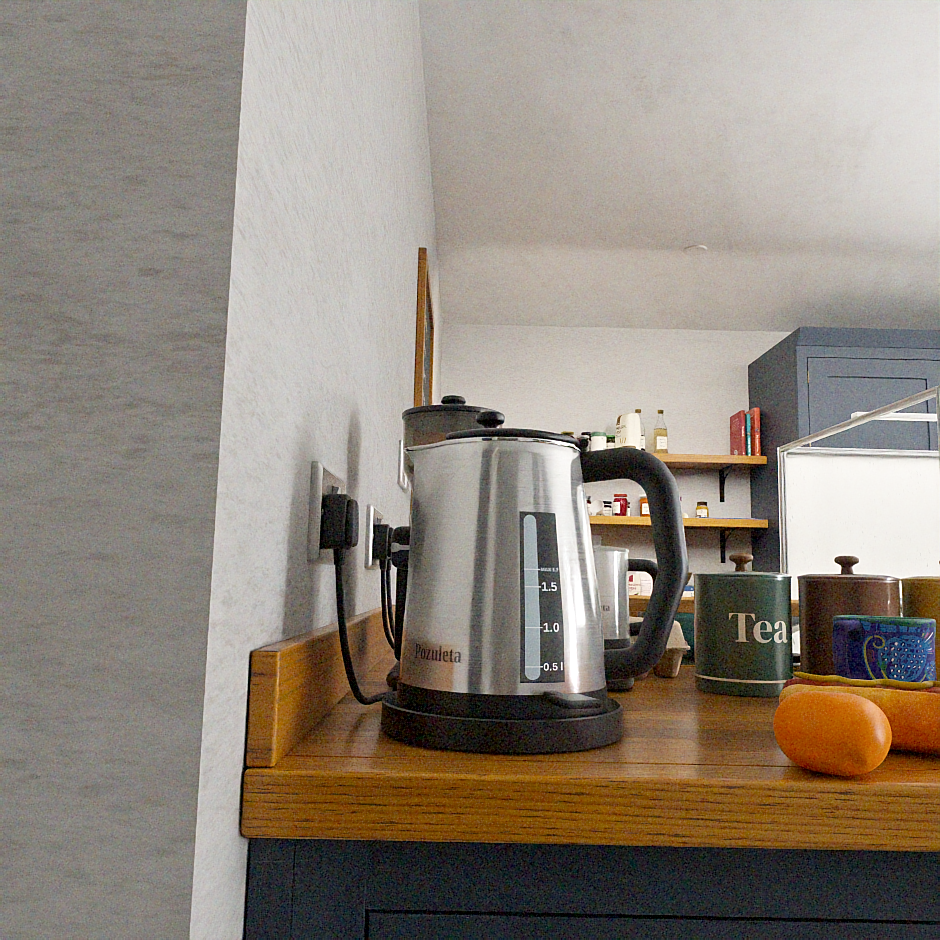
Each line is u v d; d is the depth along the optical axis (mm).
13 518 425
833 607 876
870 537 3093
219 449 431
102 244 444
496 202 2792
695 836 485
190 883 404
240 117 454
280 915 501
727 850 508
